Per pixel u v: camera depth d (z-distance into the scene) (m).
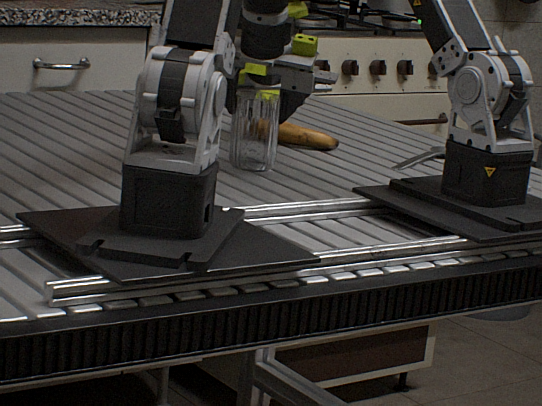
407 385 3.037
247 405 2.533
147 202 1.252
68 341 1.104
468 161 1.517
